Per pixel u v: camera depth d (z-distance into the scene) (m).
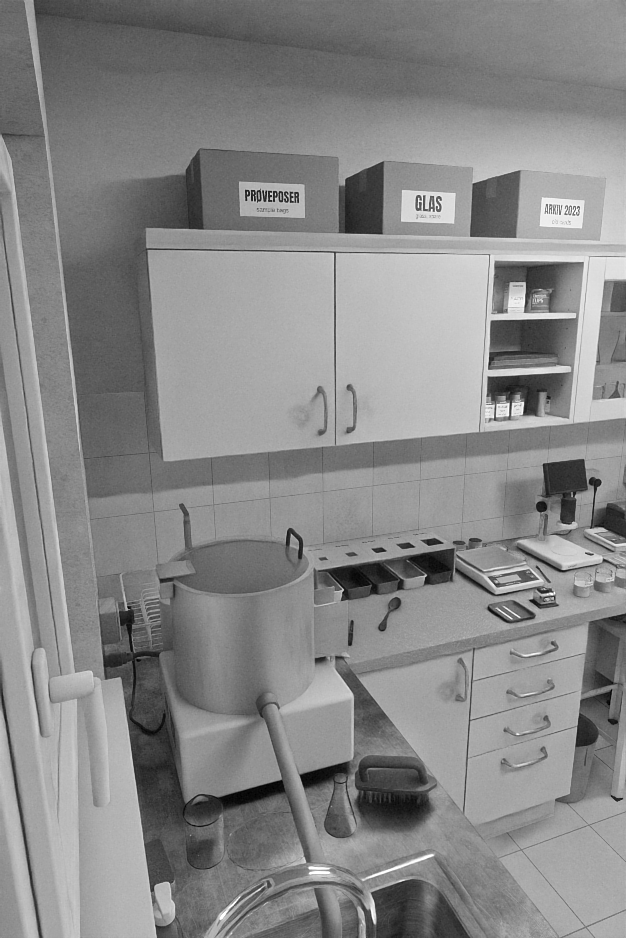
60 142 1.715
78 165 1.742
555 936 0.961
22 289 0.888
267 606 1.167
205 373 1.690
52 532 0.982
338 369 1.820
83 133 1.728
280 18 1.676
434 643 1.799
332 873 0.680
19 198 0.944
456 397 1.982
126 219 1.817
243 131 1.870
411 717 1.879
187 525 1.413
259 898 0.649
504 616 1.946
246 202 1.640
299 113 1.913
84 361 1.869
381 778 1.237
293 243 1.679
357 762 1.334
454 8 1.634
